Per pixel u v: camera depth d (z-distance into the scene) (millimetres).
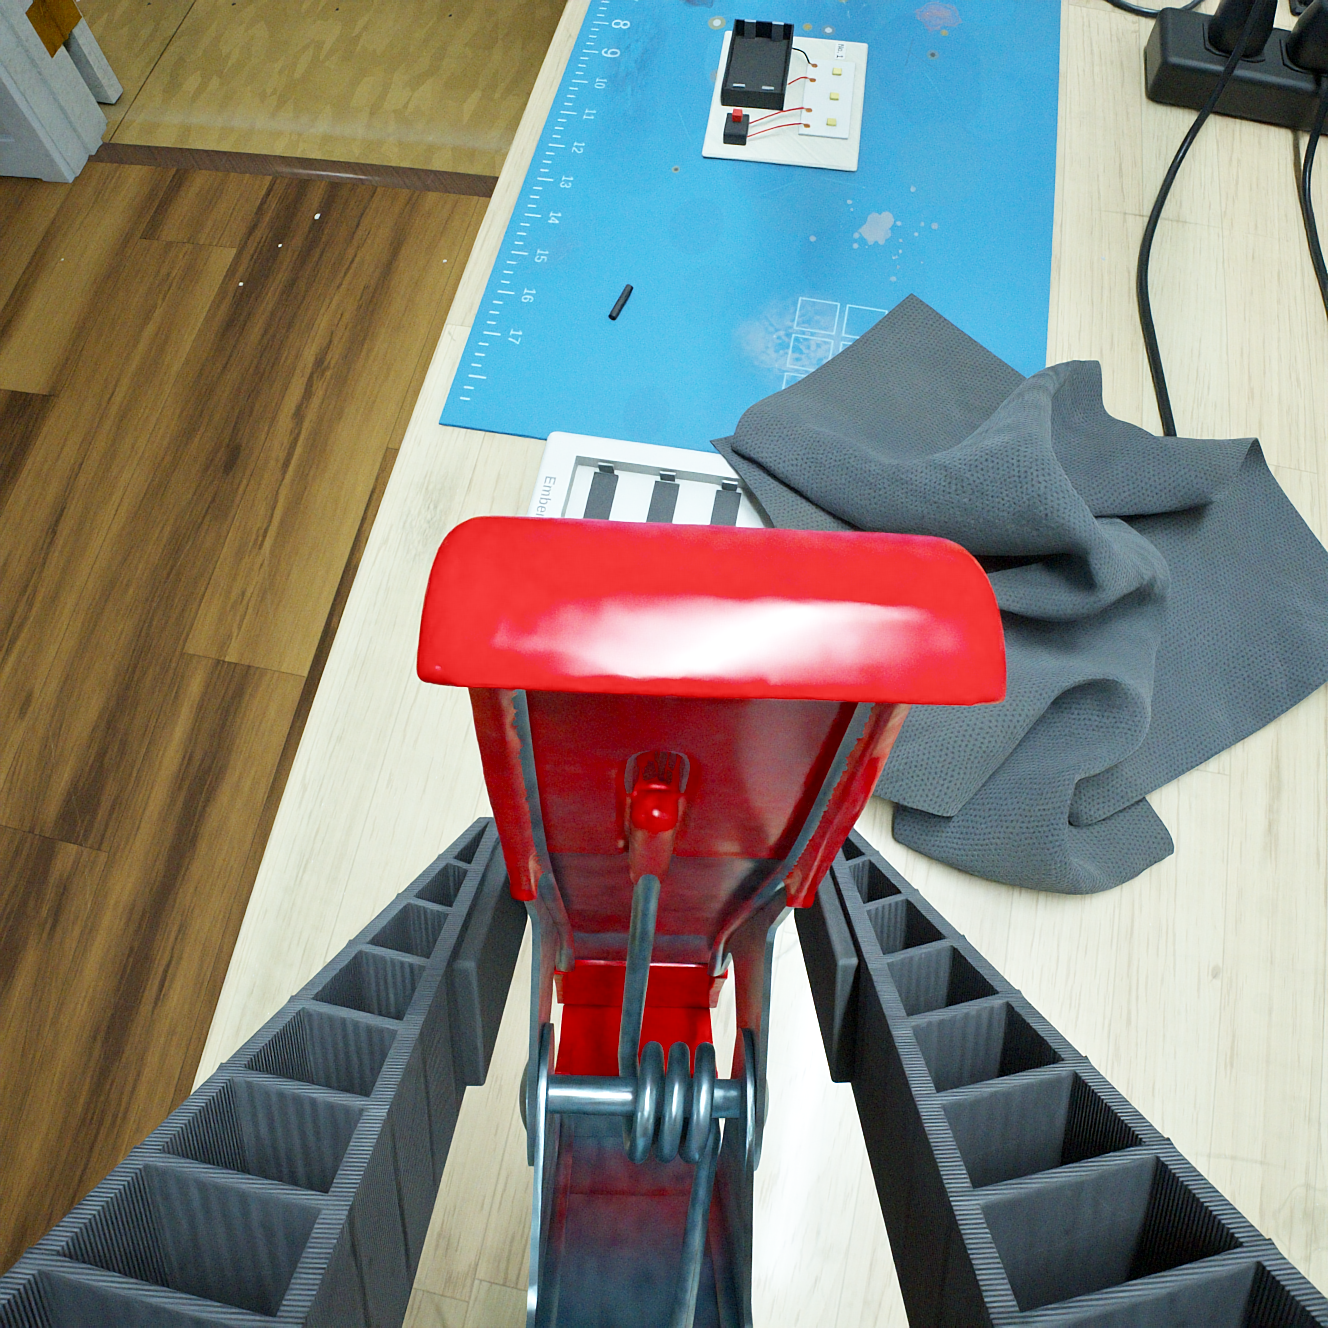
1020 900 402
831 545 55
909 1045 76
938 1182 63
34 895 1272
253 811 1306
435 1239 363
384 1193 67
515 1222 365
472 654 50
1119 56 572
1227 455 439
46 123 1623
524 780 81
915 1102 69
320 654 1382
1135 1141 65
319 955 402
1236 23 512
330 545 1442
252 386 1545
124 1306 52
